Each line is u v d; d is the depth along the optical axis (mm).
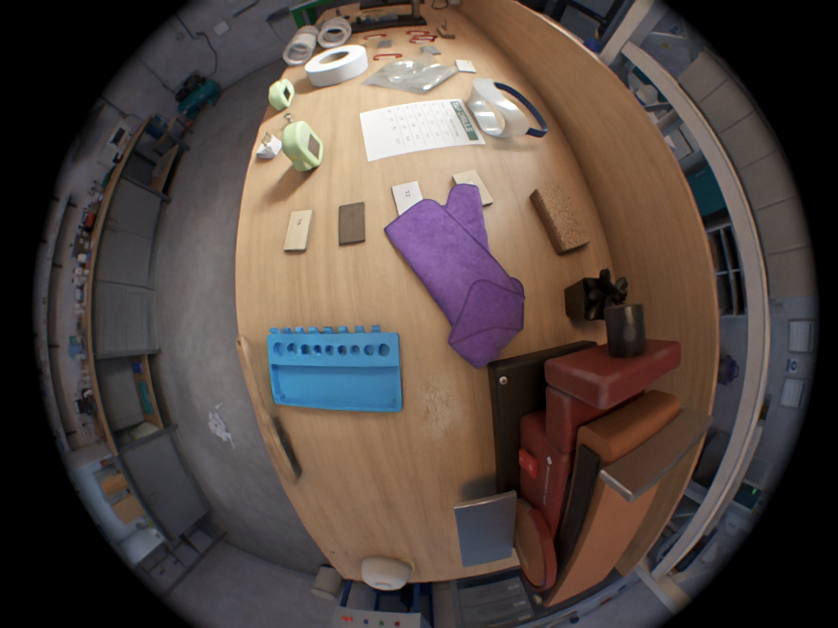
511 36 263
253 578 708
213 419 1144
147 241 982
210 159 1234
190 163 1231
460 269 308
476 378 311
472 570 294
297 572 1059
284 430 303
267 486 1149
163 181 1021
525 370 263
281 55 1249
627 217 255
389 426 307
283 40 999
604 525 97
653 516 141
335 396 305
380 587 229
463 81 332
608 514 98
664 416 102
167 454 861
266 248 313
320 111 324
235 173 1230
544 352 280
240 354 267
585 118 248
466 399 310
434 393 310
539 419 229
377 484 303
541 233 320
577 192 325
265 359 307
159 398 1141
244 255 312
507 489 256
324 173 319
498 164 324
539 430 208
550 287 317
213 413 1157
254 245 313
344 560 291
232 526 1100
